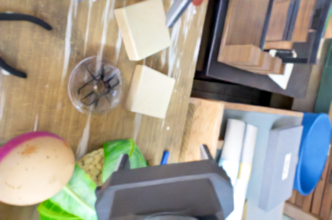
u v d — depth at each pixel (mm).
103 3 415
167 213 161
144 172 215
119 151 380
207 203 176
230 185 207
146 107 483
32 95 367
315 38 653
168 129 575
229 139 671
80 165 373
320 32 647
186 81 588
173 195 187
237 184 729
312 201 2388
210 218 167
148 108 487
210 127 595
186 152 645
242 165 722
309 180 2029
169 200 183
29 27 350
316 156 2114
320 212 2214
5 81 342
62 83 392
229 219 739
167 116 565
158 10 462
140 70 467
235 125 664
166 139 576
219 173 210
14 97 352
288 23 705
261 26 752
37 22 348
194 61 595
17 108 357
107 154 374
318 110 2207
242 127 665
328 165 2186
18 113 359
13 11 336
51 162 291
